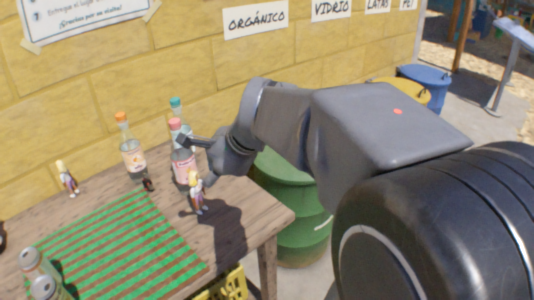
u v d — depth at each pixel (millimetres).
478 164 95
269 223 740
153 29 842
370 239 97
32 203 763
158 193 828
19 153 683
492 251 64
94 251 640
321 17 1356
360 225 105
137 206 776
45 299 409
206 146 475
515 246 66
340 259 125
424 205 78
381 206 91
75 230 689
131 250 653
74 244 651
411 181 90
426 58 4595
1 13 500
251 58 1179
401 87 1794
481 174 88
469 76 3969
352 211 112
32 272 461
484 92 3473
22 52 588
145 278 592
